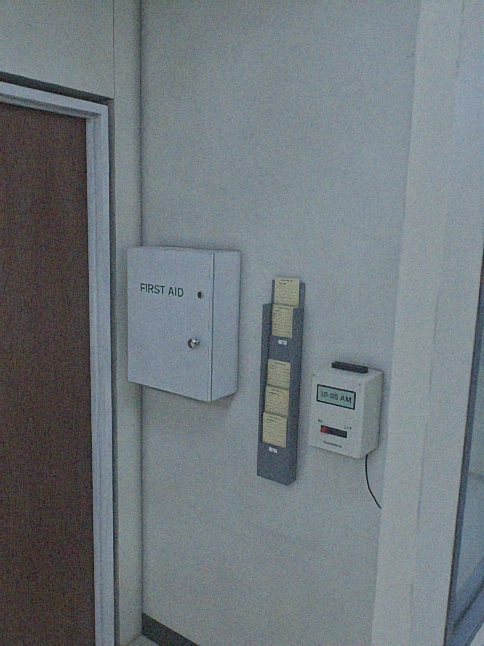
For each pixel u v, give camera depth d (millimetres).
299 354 1725
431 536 657
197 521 2090
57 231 1866
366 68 1511
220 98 1798
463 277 624
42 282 1845
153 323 1880
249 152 1759
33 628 1990
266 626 1957
